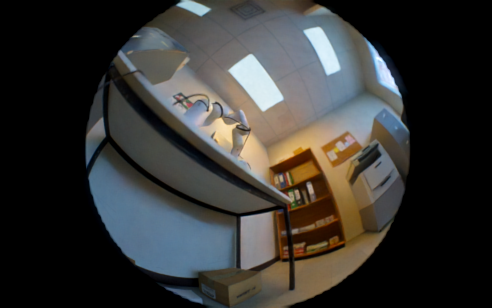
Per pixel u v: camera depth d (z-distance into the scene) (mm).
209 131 1185
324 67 1307
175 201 516
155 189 437
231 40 1118
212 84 1733
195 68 1445
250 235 855
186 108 988
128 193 259
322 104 1955
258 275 295
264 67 1525
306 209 1315
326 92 1725
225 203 624
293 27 802
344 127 1566
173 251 281
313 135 2080
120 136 219
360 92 1415
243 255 623
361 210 576
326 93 1742
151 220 308
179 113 221
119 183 225
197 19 598
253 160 1818
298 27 772
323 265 296
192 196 569
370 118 1063
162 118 206
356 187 744
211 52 1259
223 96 1932
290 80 1671
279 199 587
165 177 419
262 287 230
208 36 990
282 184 1647
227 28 909
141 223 240
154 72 479
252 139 2292
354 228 561
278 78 1666
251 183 422
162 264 150
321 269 247
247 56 1363
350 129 1432
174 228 399
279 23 786
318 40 874
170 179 428
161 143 264
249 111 2187
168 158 315
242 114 702
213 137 1064
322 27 557
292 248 396
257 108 2138
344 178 1148
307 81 1634
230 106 2095
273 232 1189
